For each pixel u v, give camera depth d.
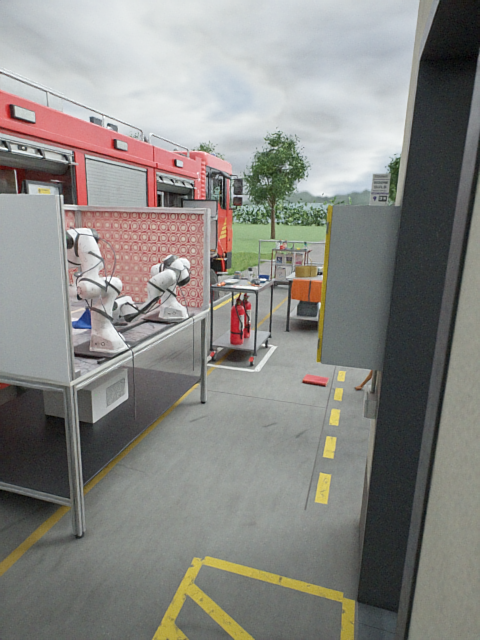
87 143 4.231
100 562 1.977
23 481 2.181
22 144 3.503
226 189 8.688
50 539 2.108
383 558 1.732
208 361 4.769
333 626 1.701
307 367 4.668
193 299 3.549
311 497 2.480
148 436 3.110
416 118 1.357
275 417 3.465
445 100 1.324
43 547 2.057
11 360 1.965
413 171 1.392
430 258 1.434
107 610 1.741
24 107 3.498
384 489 1.665
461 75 1.298
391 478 1.647
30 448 2.486
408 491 1.638
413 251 1.445
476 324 0.422
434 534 0.518
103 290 2.225
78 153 4.182
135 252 3.615
